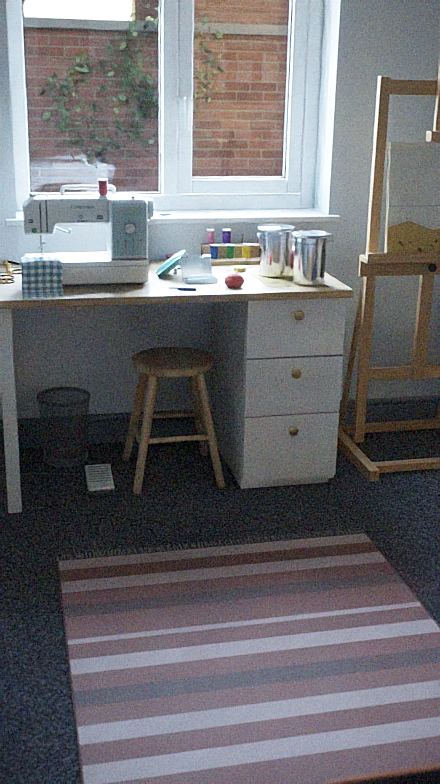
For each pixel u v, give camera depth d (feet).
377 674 7.583
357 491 10.986
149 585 8.826
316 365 10.502
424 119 11.853
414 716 7.093
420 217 11.005
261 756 6.641
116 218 9.909
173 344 12.071
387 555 9.517
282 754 6.665
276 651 7.857
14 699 7.216
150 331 11.946
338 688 7.399
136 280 10.135
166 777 6.423
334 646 7.943
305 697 7.283
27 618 8.294
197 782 6.384
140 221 9.976
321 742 6.794
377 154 10.862
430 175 10.917
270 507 10.522
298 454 10.816
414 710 7.161
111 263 10.014
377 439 12.577
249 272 10.973
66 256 10.206
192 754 6.646
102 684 7.384
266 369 10.381
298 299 10.199
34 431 11.975
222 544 9.639
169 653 7.797
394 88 10.662
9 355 9.678
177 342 12.075
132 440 11.576
